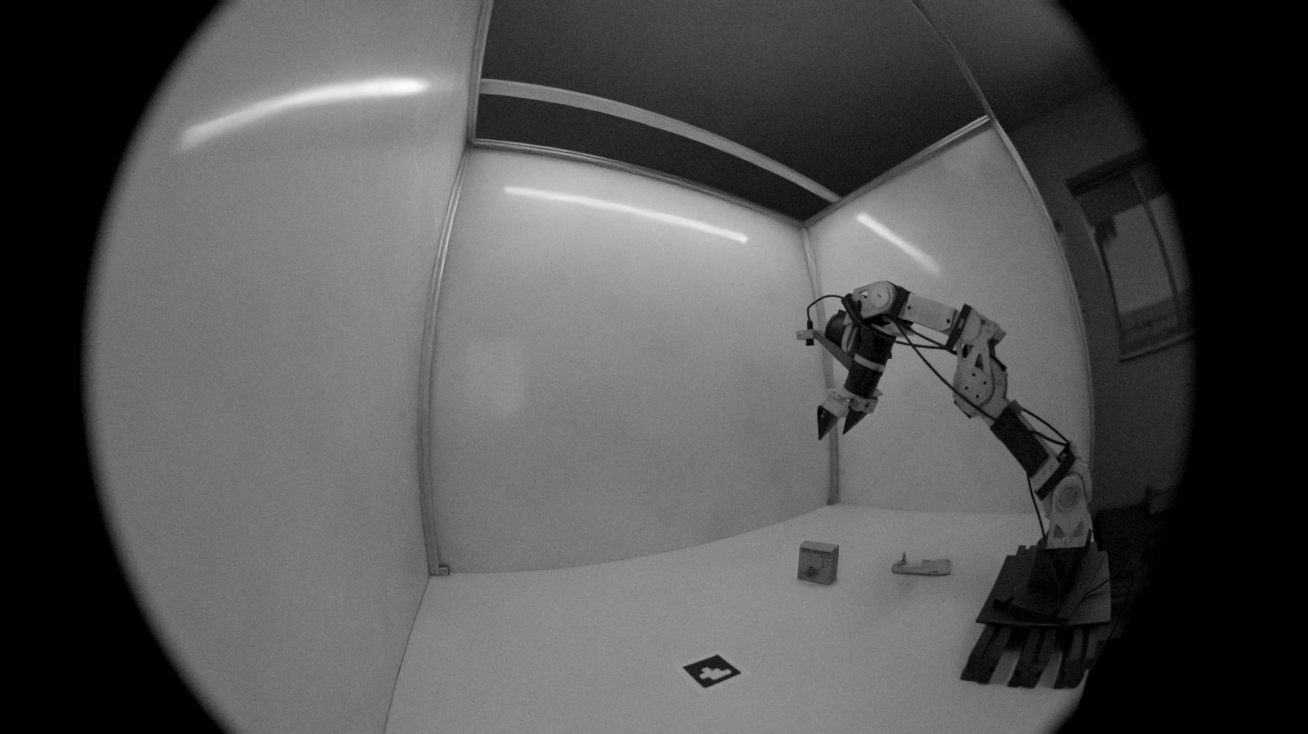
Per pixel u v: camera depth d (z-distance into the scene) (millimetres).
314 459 180
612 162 857
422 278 543
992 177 477
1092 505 429
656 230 887
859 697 181
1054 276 365
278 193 105
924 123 1004
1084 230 503
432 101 337
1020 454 221
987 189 503
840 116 1136
